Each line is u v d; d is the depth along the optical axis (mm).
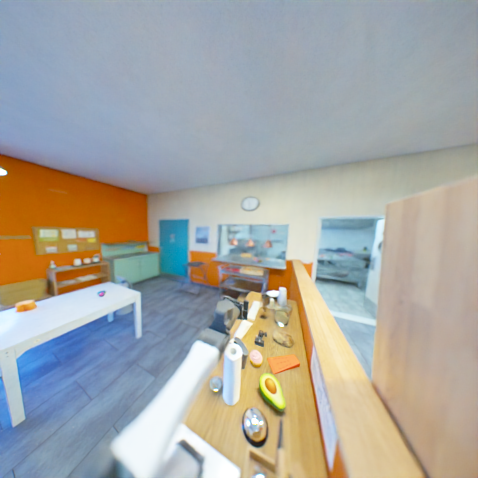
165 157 1698
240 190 2398
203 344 320
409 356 262
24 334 853
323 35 626
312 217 1964
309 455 349
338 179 1797
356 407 313
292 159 1679
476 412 170
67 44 676
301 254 2070
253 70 767
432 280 223
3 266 1775
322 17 574
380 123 1110
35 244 1978
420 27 596
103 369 1148
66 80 841
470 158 1340
